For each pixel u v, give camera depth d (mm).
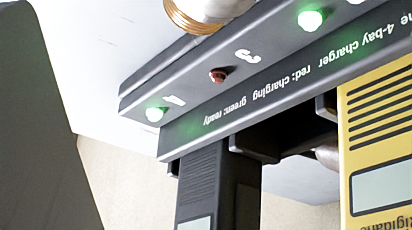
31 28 67
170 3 185
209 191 300
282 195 553
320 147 361
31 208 62
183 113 328
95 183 1171
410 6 202
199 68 275
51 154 71
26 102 64
